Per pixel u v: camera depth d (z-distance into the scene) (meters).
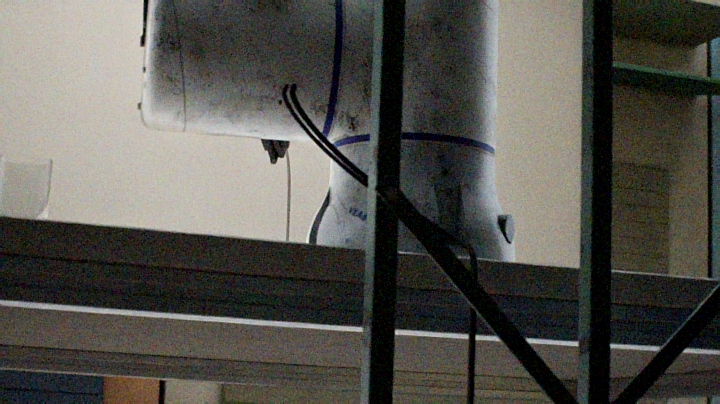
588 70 1.226
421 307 1.328
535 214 2.838
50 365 2.417
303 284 1.282
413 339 1.911
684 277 1.412
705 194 10.325
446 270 1.139
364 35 1.378
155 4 1.352
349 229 1.356
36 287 1.198
